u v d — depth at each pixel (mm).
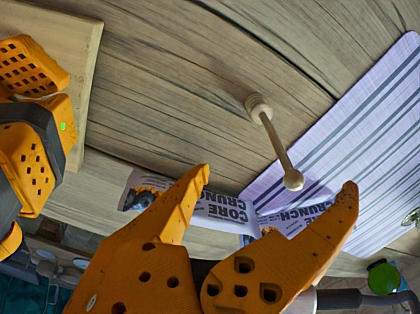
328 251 64
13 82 126
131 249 60
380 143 237
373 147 240
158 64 169
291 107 203
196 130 213
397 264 627
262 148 233
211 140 222
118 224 304
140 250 60
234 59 171
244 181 263
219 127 213
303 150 236
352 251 445
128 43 154
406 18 141
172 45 160
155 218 88
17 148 81
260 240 58
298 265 51
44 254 895
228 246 362
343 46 163
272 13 146
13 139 79
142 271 53
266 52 168
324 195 291
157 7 139
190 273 54
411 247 533
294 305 52
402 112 207
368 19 146
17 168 81
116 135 209
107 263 65
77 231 1994
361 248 443
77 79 151
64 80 140
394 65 171
